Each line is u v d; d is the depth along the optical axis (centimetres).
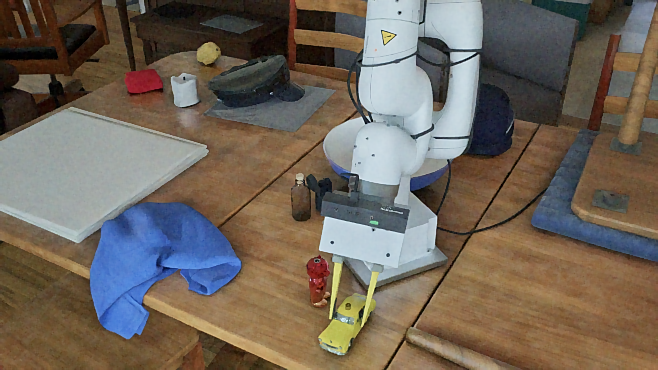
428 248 120.9
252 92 172.4
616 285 114.4
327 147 141.8
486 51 272.7
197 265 116.9
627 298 111.6
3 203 134.0
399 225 90.5
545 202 130.8
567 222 125.1
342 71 224.9
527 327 105.9
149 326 149.5
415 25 94.1
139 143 155.5
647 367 98.6
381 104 93.9
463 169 149.0
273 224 131.4
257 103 175.1
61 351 143.2
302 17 333.6
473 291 113.5
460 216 133.1
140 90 185.1
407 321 107.7
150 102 181.1
